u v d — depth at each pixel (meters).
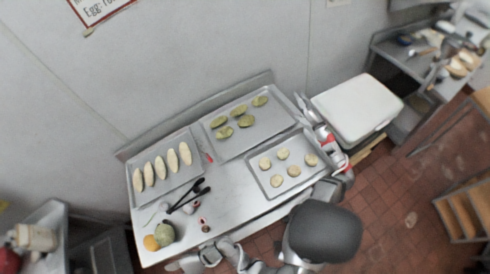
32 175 0.589
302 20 0.787
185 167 0.836
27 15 0.238
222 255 0.494
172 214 0.722
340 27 0.919
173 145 0.919
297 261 0.384
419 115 1.402
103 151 0.798
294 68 1.045
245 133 0.881
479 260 0.808
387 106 0.973
